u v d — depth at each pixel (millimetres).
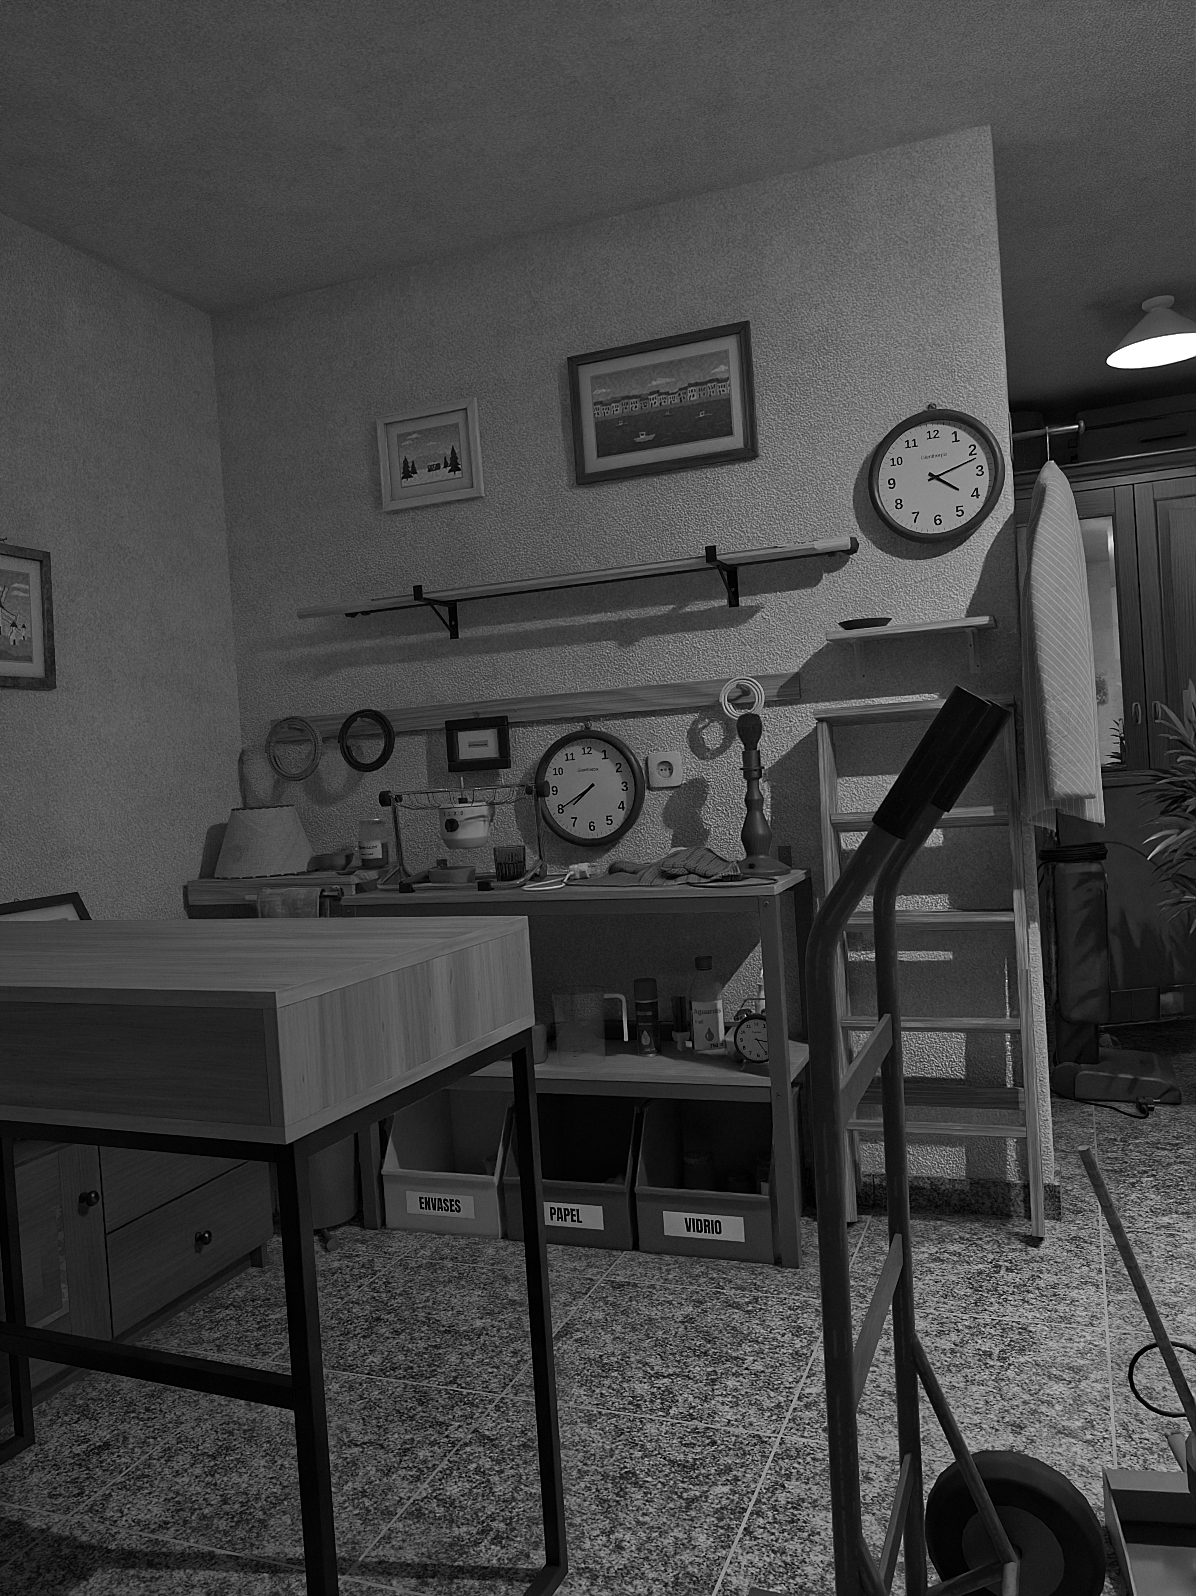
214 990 1117
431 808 2726
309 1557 1110
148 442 3017
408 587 3081
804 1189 2712
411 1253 2608
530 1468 1774
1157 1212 2561
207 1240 2353
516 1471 1769
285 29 2058
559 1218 2596
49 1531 1699
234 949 1393
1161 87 2431
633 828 2883
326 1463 1117
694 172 2654
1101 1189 934
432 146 2471
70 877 2706
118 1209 2182
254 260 2948
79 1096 1195
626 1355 2094
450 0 2010
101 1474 1834
